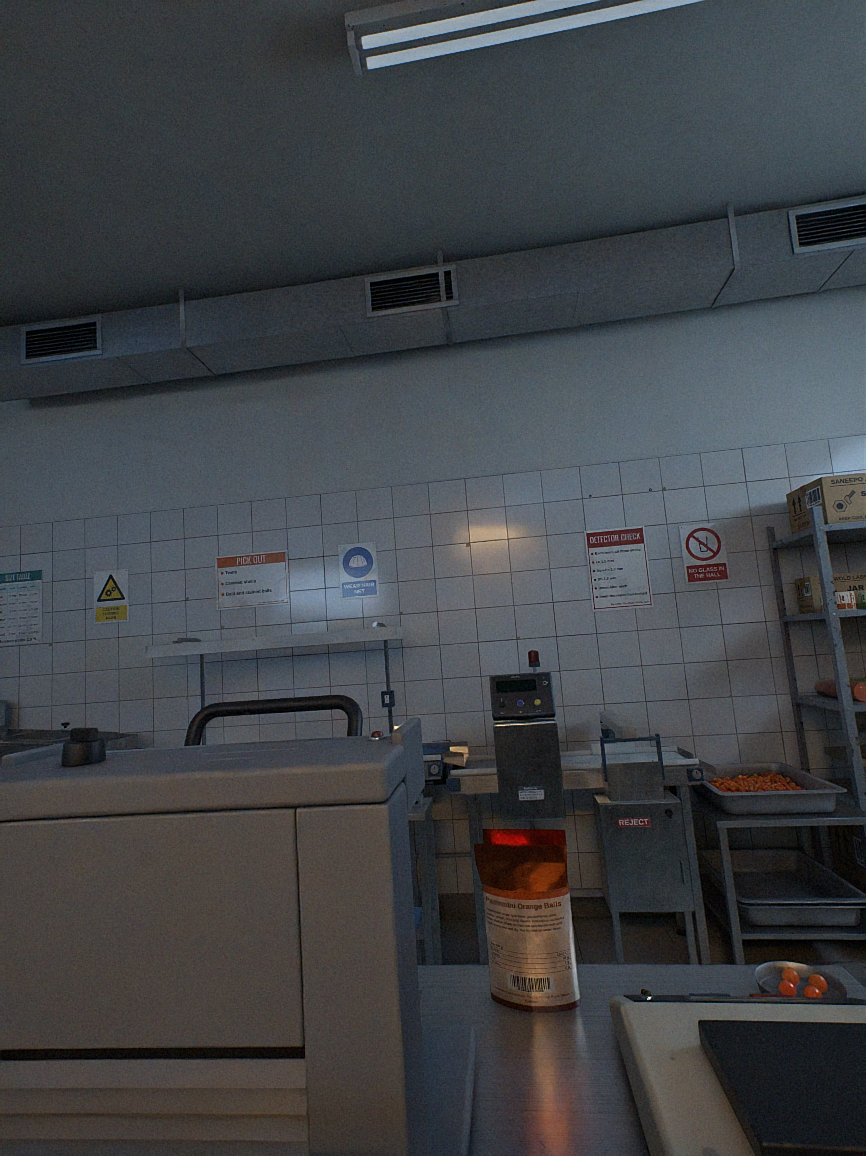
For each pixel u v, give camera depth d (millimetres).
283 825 438
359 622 3176
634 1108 607
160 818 450
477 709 3047
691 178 2527
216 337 2945
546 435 3158
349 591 3198
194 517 3365
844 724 2424
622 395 3129
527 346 3224
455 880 2971
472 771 2543
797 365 3030
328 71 1956
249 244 2719
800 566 2922
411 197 2508
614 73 2038
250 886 436
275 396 3385
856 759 2390
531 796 2394
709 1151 453
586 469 3108
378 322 2858
